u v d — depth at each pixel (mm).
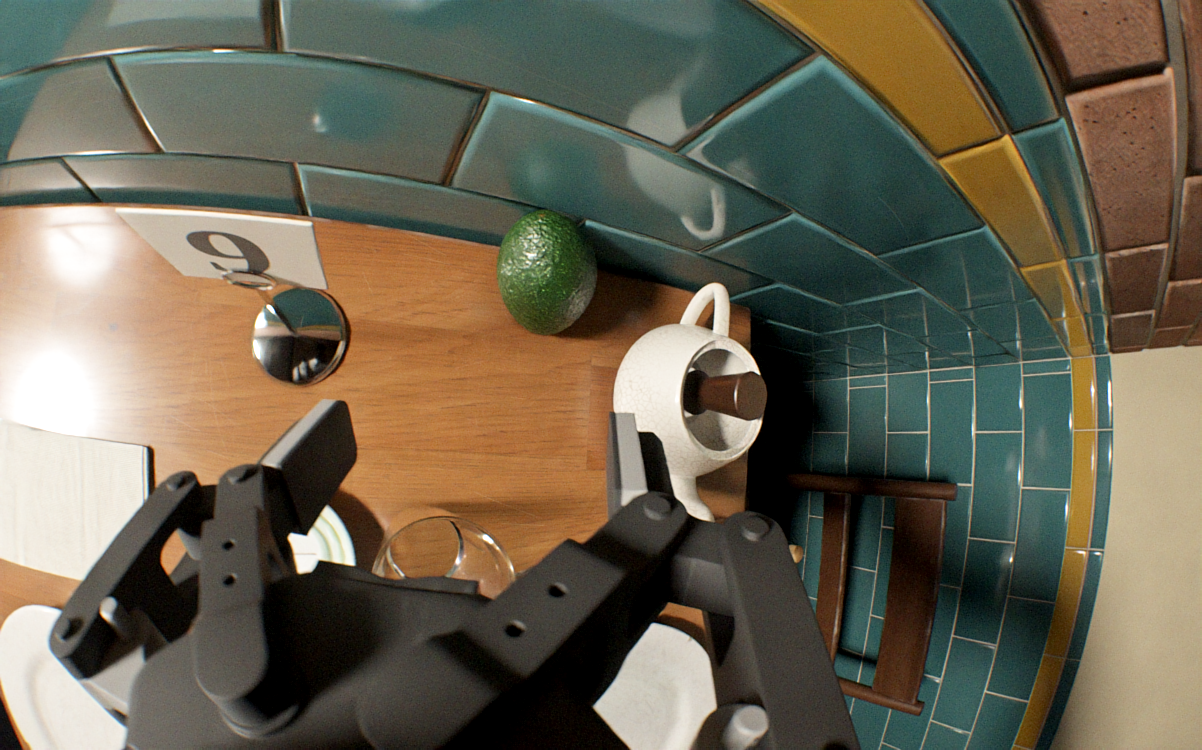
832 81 151
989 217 227
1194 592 271
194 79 116
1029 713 486
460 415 327
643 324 413
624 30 139
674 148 223
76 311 166
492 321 343
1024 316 399
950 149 175
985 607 634
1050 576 534
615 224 317
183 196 214
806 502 1056
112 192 174
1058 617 500
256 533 62
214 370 235
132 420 197
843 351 699
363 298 293
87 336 174
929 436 801
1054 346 497
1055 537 541
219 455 234
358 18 117
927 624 546
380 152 214
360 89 160
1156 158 105
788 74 156
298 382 263
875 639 829
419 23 127
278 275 143
